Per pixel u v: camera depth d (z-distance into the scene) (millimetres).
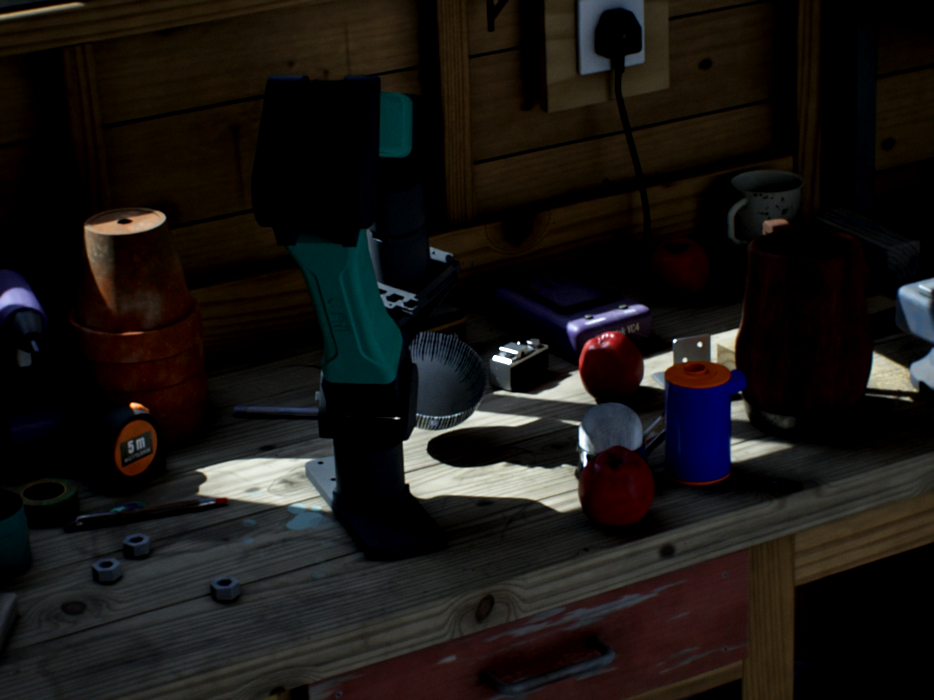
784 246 2295
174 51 2458
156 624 1985
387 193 2182
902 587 3207
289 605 2005
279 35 2510
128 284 2269
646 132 2776
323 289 1998
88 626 1988
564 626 2089
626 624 2123
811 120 2831
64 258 2470
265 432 2338
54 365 2430
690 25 2759
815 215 2671
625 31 2602
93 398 2309
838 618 3080
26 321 2186
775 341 2231
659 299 2620
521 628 2066
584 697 2125
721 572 2158
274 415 2367
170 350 2290
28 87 2394
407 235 2213
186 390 2317
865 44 2791
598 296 2519
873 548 2281
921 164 2994
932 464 2228
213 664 1919
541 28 2598
